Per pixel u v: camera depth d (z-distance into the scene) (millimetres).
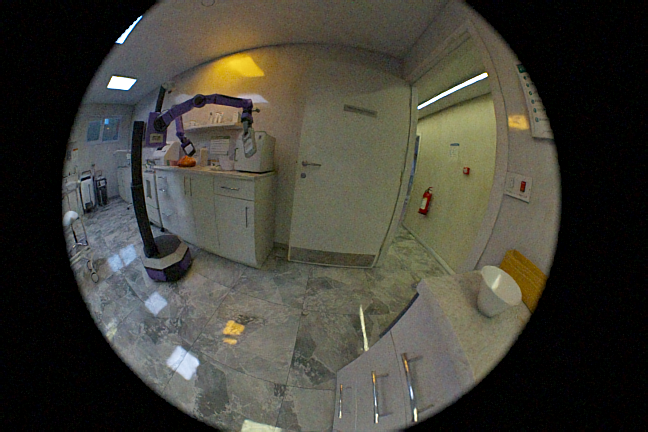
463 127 1219
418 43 595
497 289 85
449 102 1326
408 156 1170
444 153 1719
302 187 1257
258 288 1039
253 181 984
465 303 118
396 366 148
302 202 1292
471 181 1160
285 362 489
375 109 1056
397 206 1297
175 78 1235
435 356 85
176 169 1023
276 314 833
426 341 128
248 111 816
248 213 1051
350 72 975
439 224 1732
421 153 2411
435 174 1963
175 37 437
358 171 1203
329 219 1323
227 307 779
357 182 1227
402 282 1224
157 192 1160
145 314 352
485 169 911
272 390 288
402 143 1117
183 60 927
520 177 139
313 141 1156
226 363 377
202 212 1112
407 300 978
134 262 672
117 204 1326
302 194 1273
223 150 1458
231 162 1116
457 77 752
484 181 934
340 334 717
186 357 283
